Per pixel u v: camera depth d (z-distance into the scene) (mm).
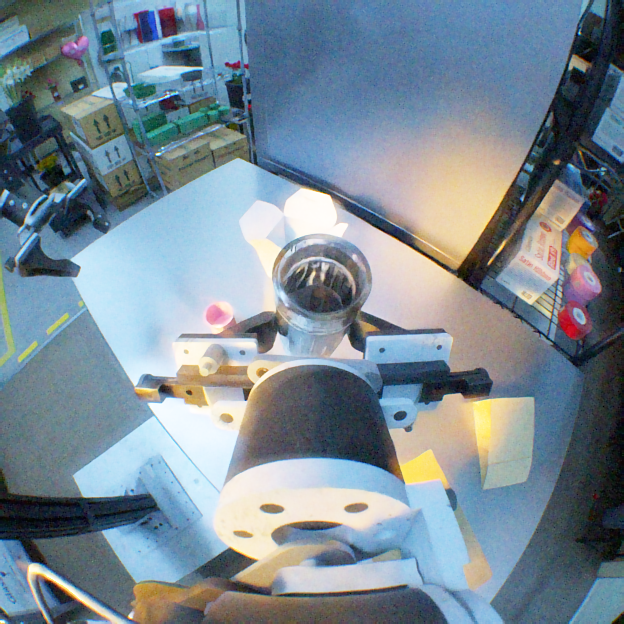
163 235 590
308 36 419
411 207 555
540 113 266
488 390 115
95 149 1582
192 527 586
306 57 460
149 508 569
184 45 2951
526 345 444
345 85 458
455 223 504
